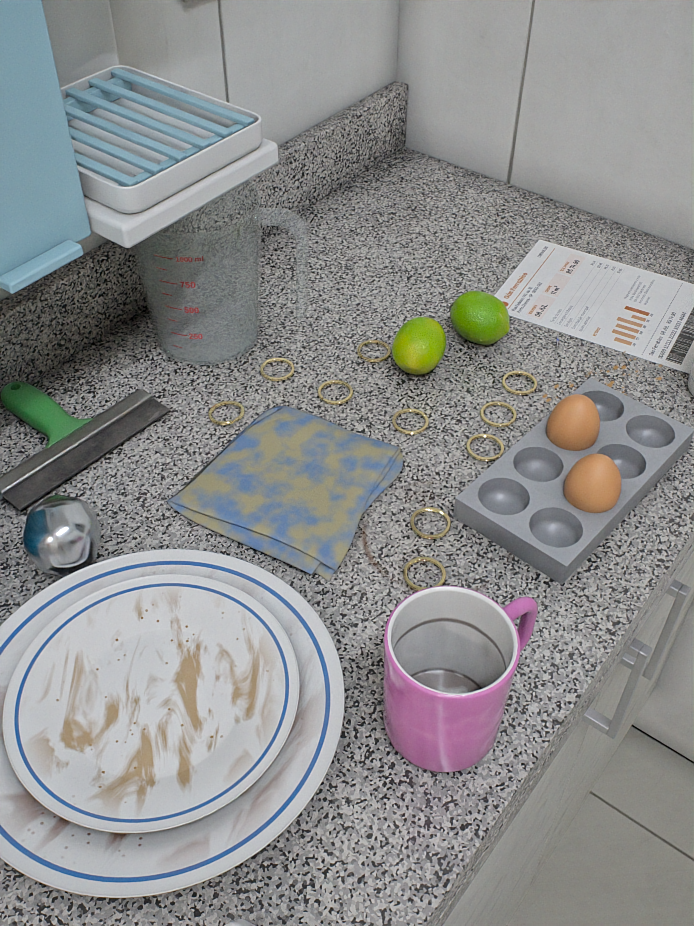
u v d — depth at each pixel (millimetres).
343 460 782
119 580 680
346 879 547
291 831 567
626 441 779
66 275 846
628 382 867
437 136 1161
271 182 1013
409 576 706
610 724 869
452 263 1006
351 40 1049
